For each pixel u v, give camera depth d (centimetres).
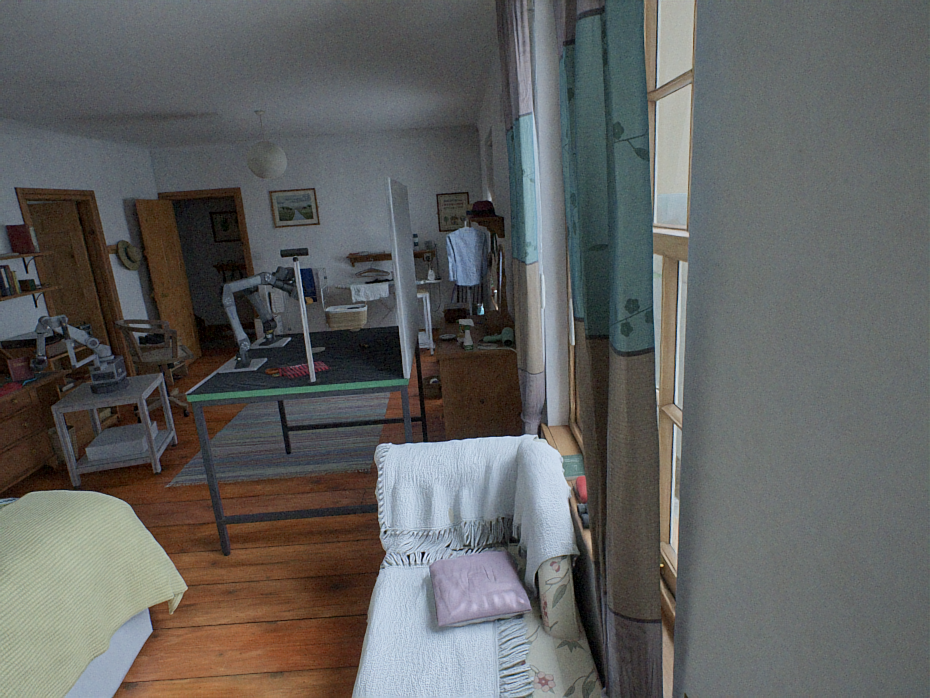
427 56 341.8
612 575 97.2
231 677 213.6
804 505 58.8
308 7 247.0
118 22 249.0
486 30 298.2
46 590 172.2
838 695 55.3
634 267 80.3
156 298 622.3
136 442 389.6
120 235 590.8
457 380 317.0
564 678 152.3
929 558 42.9
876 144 45.3
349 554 285.1
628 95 75.3
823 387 54.3
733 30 66.4
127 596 207.8
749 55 63.3
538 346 216.6
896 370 44.9
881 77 44.3
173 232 673.4
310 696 202.7
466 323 309.6
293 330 717.8
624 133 76.2
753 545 70.3
